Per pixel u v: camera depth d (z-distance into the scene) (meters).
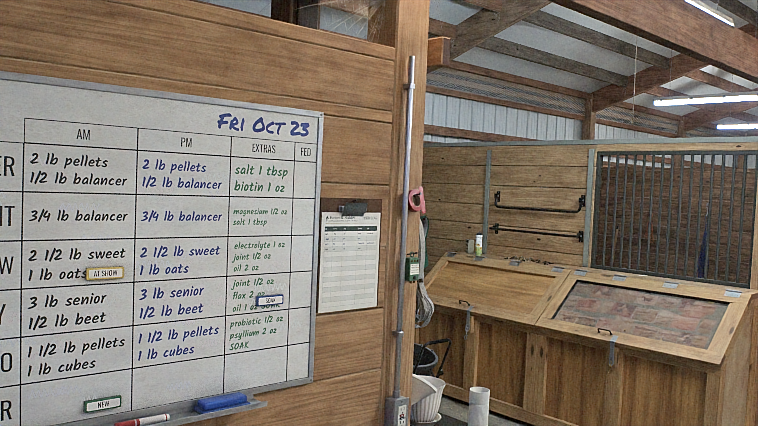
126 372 1.492
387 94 1.984
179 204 1.553
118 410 1.485
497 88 8.311
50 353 1.379
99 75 1.423
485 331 5.616
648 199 8.994
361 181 1.938
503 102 8.414
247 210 1.676
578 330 4.905
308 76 1.789
